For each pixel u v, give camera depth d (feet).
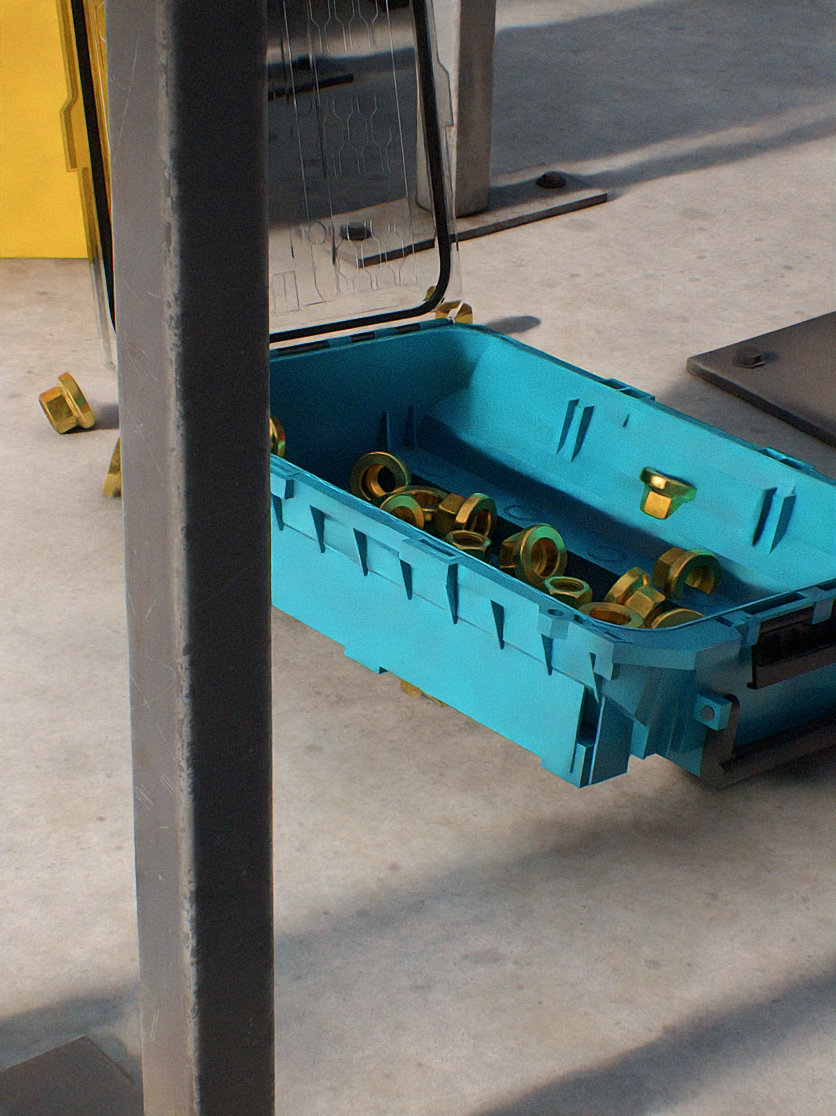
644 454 5.413
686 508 5.334
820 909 4.497
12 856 4.584
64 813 4.697
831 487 5.133
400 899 4.499
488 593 4.547
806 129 7.692
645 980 4.324
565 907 4.488
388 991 4.288
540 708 4.608
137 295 3.052
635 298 6.646
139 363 3.091
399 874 4.560
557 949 4.390
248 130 2.963
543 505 5.513
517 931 4.429
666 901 4.508
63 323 6.458
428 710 5.005
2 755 4.850
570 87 7.961
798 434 6.018
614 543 5.387
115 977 4.306
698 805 4.753
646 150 7.525
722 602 5.186
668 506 5.329
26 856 4.585
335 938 4.404
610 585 5.253
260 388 3.117
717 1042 4.194
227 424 3.109
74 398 5.890
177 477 3.101
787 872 4.585
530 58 8.178
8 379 6.187
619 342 6.422
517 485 5.561
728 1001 4.282
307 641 5.210
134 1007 4.242
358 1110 4.042
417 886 4.531
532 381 5.617
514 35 8.362
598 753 4.540
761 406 6.115
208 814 3.334
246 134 2.964
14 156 6.643
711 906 4.498
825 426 5.980
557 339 6.430
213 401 3.083
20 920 4.430
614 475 5.451
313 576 4.959
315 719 4.971
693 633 4.442
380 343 5.572
